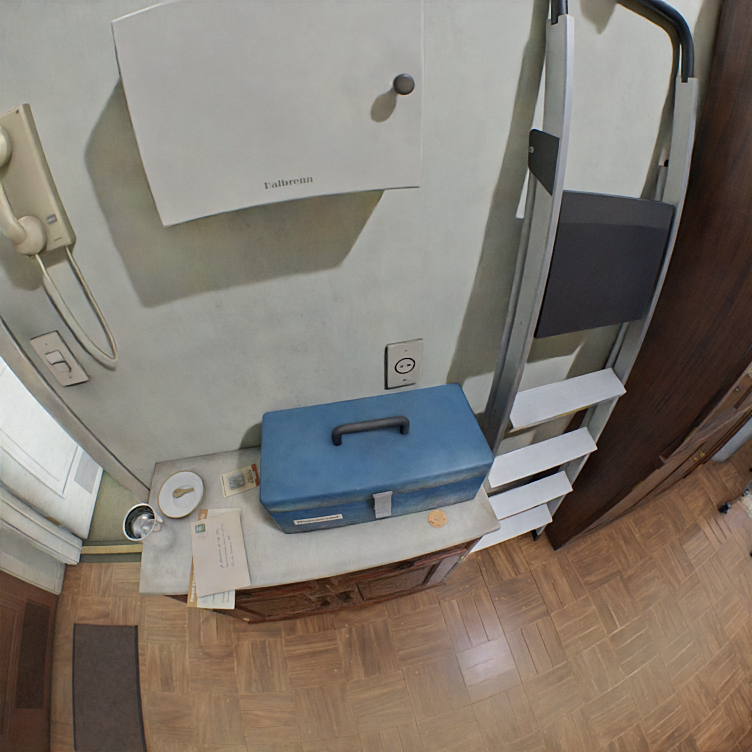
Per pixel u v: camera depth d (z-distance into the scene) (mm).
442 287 573
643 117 386
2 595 695
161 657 917
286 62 231
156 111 228
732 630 711
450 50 309
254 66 226
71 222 339
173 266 434
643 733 561
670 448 648
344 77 252
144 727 683
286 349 591
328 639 1030
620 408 821
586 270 495
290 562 564
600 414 805
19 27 142
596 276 507
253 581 535
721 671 606
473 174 439
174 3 161
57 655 802
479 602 1100
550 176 388
